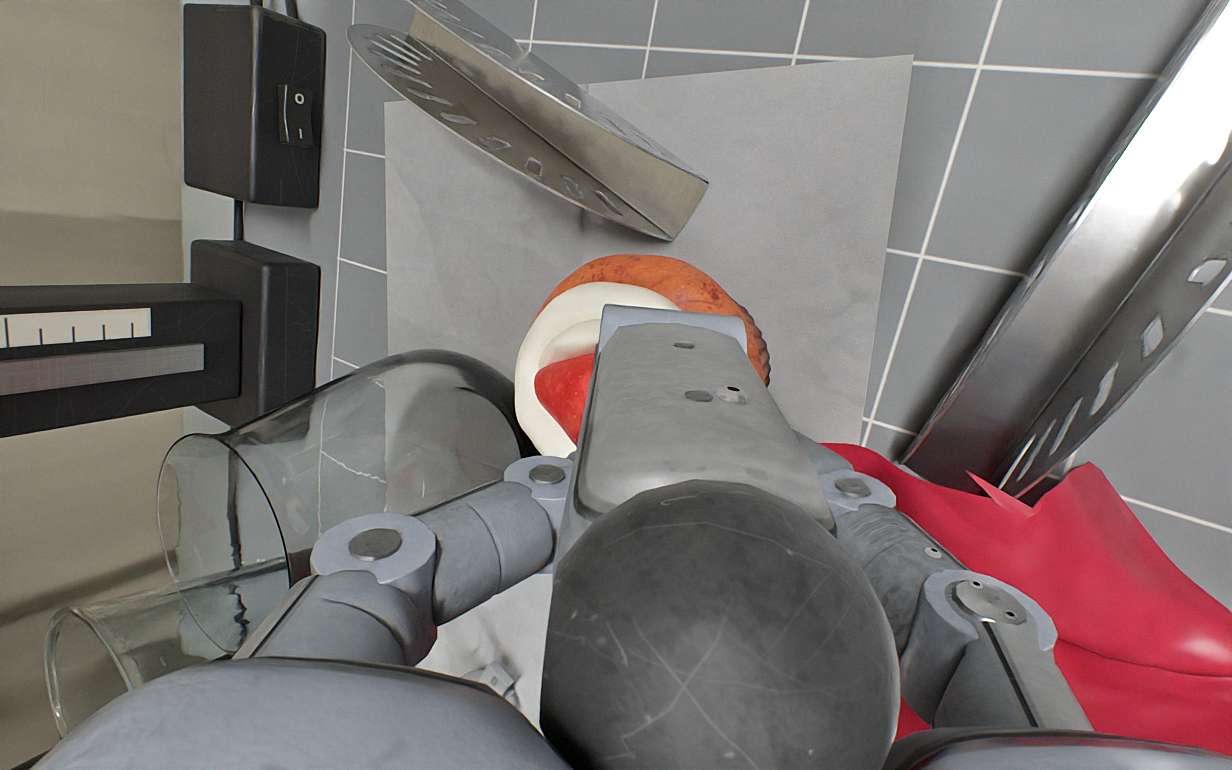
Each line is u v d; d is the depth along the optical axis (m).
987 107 0.169
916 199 0.180
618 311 0.079
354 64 0.285
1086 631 0.145
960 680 0.083
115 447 0.446
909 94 0.177
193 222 0.412
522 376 0.180
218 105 0.284
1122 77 0.154
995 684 0.080
